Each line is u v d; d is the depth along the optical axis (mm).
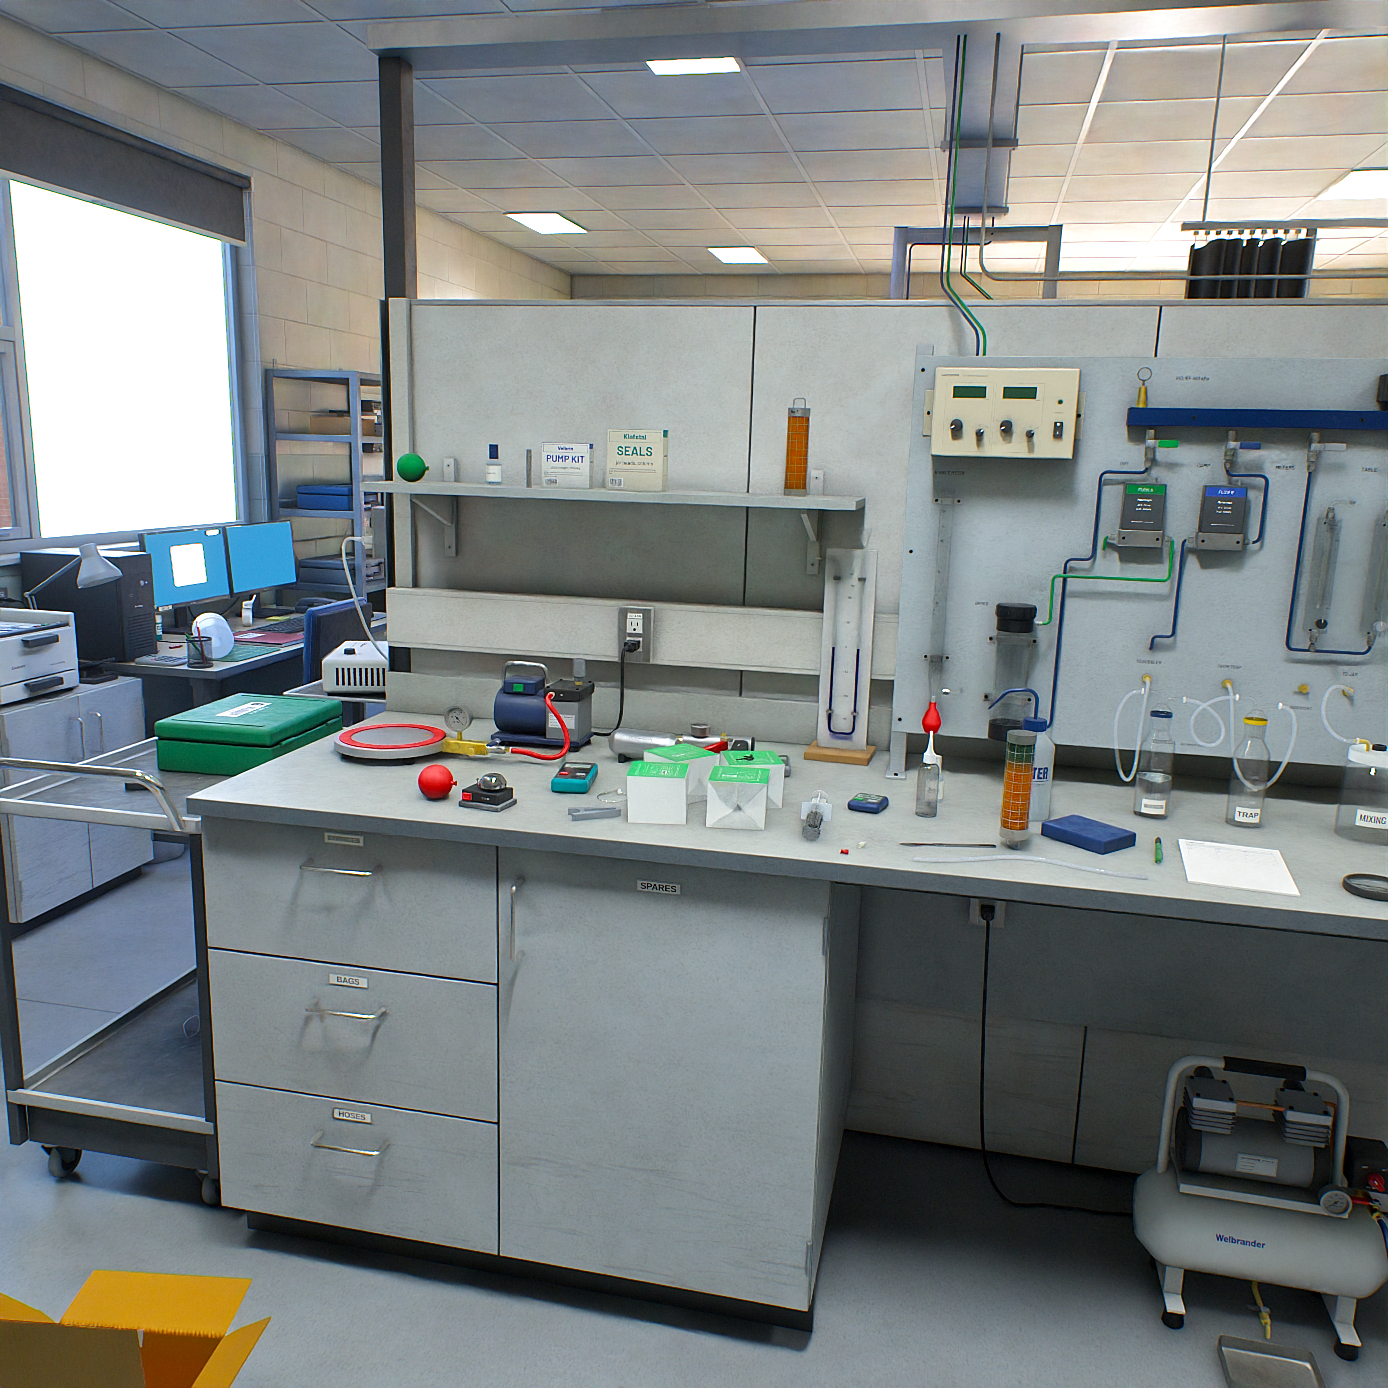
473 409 2585
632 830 1940
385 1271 2232
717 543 2522
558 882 1961
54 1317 2100
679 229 7282
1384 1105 2439
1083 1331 2131
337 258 5979
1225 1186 2122
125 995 3296
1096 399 2112
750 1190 1991
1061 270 8491
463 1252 2240
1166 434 2097
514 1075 2050
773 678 2551
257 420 5456
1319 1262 2068
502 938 2004
